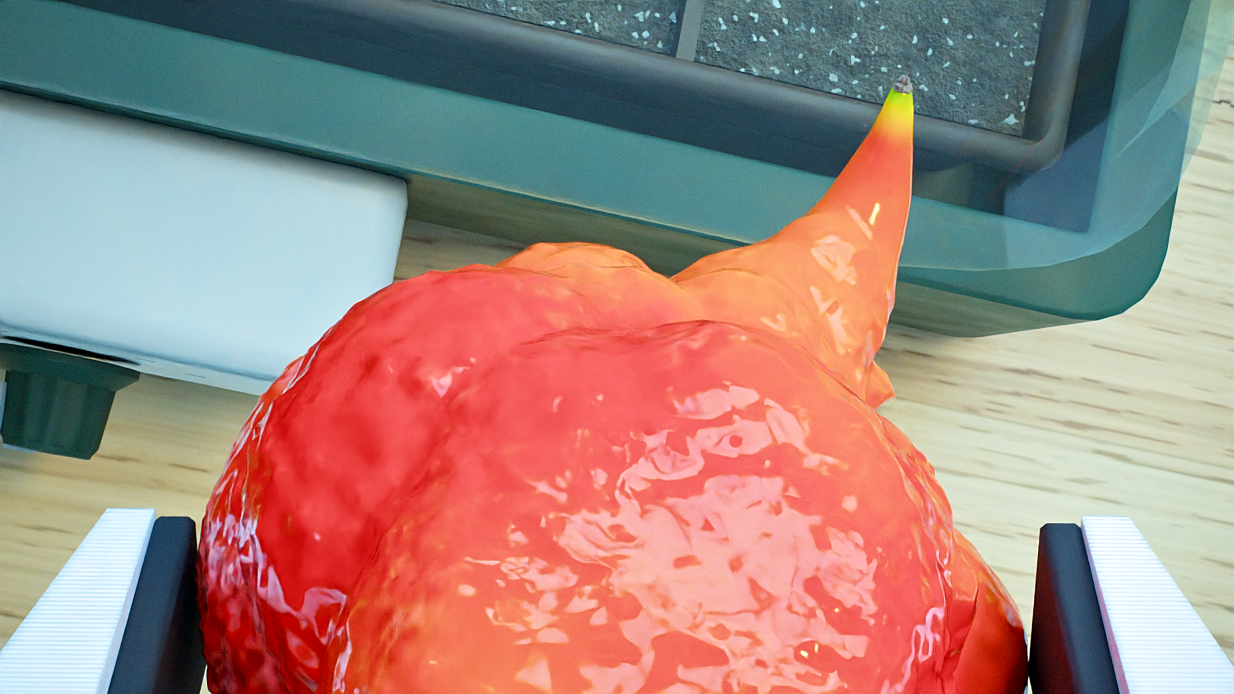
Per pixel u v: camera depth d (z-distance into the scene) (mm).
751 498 121
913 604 122
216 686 139
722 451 122
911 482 126
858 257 143
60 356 406
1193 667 131
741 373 123
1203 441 483
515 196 398
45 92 385
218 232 394
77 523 443
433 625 119
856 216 144
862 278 143
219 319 393
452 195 409
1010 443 476
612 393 123
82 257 390
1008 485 475
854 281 143
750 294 138
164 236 392
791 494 121
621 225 407
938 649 124
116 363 429
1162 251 416
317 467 127
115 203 391
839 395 125
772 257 142
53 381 409
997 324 437
